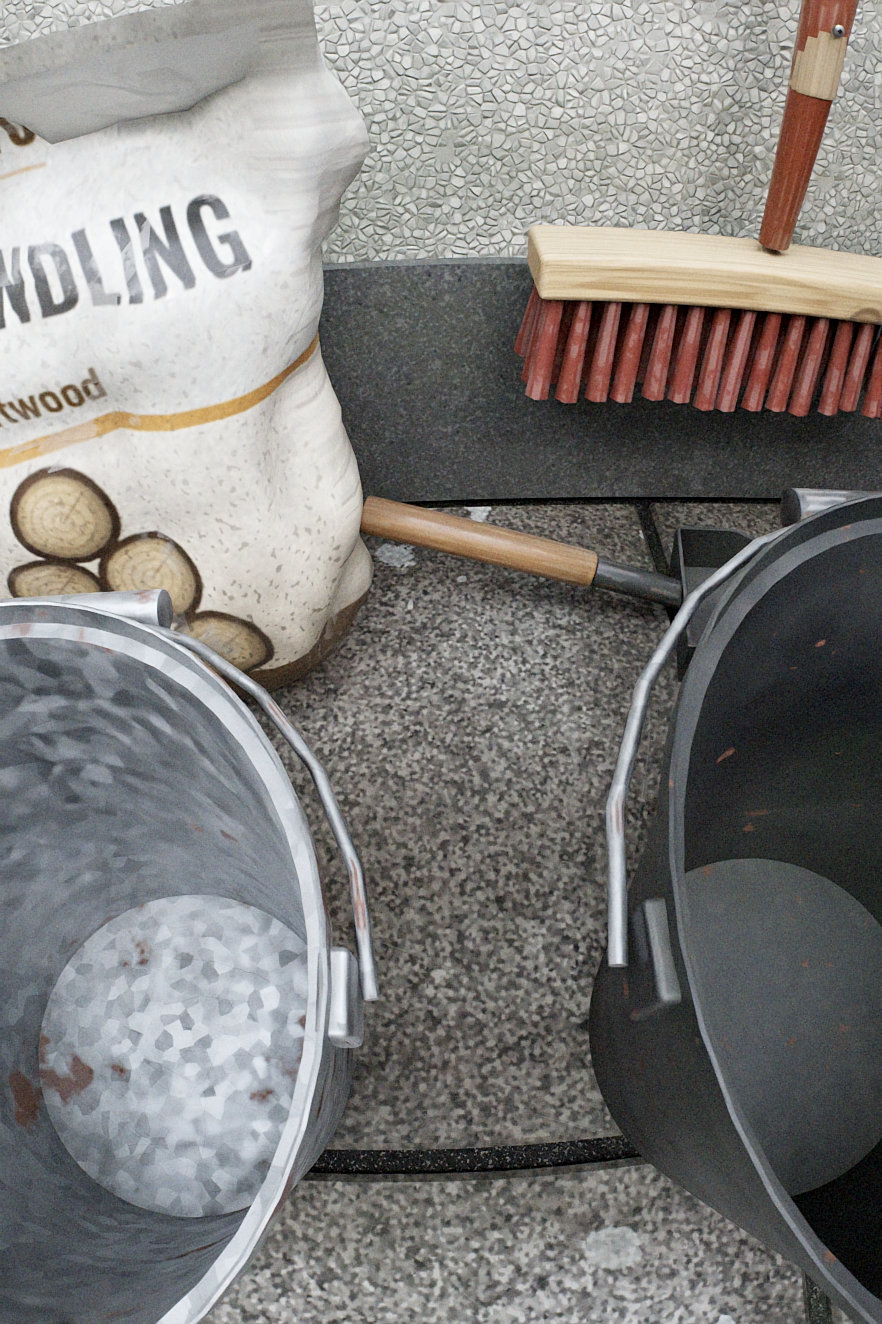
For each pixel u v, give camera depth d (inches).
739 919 14.30
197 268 9.86
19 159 8.87
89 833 12.21
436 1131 12.07
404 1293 10.01
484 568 21.60
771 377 16.70
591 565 18.47
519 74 12.91
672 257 13.52
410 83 13.03
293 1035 12.94
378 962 14.32
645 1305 9.67
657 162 14.58
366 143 9.90
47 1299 5.66
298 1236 10.68
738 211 15.51
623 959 5.19
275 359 11.53
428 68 12.76
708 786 11.38
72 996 13.16
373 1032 13.36
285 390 12.80
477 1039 13.27
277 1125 11.77
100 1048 12.50
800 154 11.82
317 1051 5.14
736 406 20.45
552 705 18.45
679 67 12.60
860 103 12.74
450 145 14.30
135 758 10.55
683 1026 4.52
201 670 7.72
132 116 9.06
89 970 13.57
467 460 22.06
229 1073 12.38
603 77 12.92
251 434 12.22
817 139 11.50
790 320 14.67
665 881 5.07
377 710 18.42
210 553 13.57
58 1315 5.20
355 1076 12.77
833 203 15.05
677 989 4.60
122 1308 5.39
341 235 16.05
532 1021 13.48
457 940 14.63
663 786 5.60
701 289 13.83
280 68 8.46
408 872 15.64
